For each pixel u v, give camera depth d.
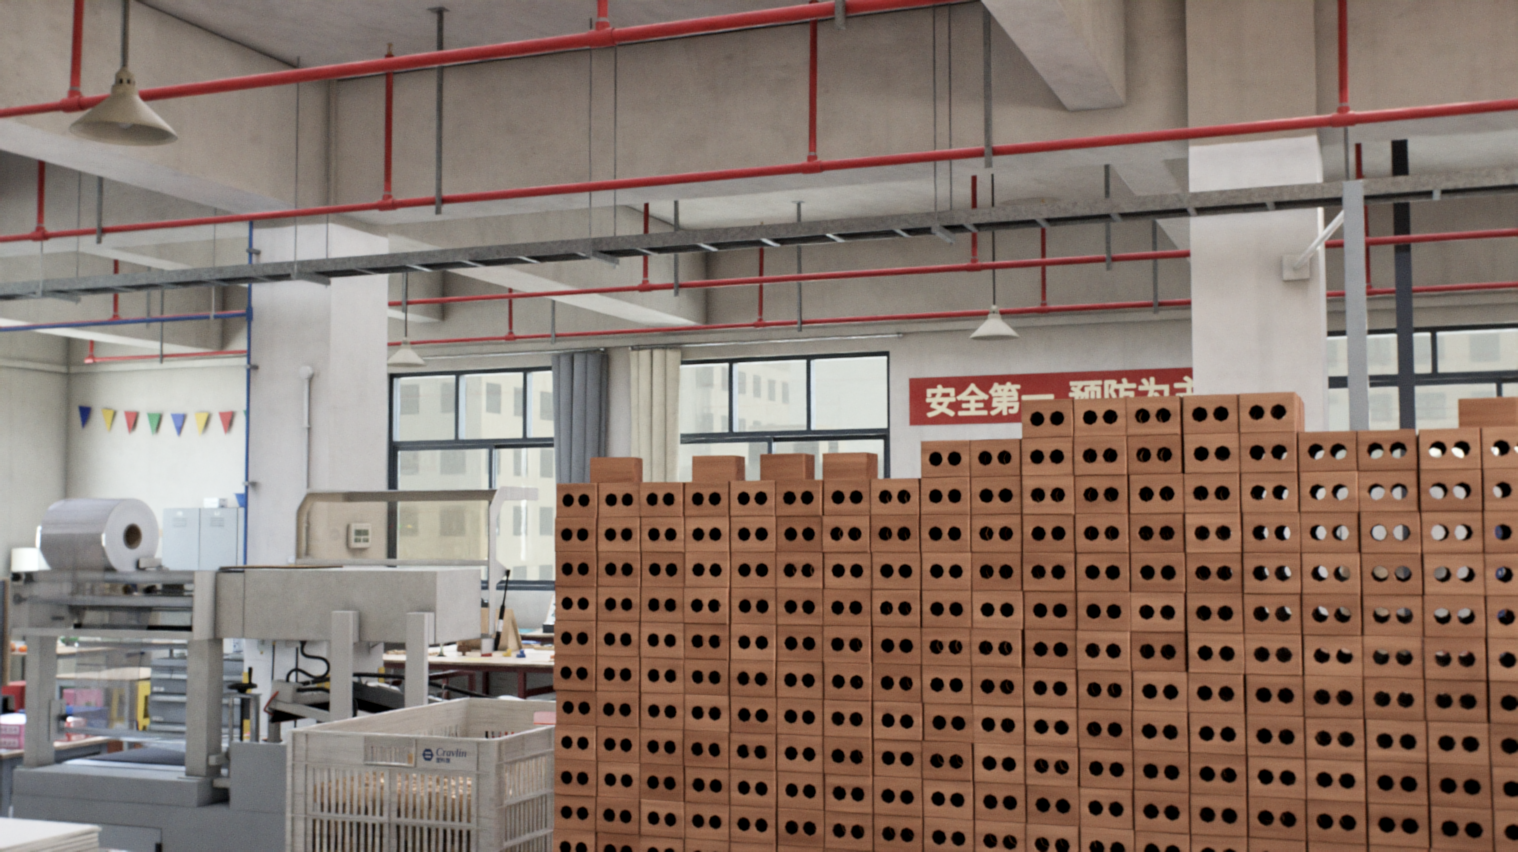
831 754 2.308
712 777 2.374
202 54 7.520
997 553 2.242
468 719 3.901
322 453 8.258
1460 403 2.078
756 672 2.357
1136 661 2.167
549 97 7.930
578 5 7.232
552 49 4.944
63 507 5.765
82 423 15.147
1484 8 6.416
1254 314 6.593
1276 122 5.959
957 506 2.264
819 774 2.316
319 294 8.323
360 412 8.506
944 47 7.214
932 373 12.246
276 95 8.012
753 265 12.829
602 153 7.805
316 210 7.489
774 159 7.479
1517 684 1.997
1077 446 2.207
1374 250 11.159
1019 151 6.306
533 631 12.900
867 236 7.104
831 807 2.305
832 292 12.575
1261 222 6.604
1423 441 2.052
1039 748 2.202
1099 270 11.836
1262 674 2.106
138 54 7.136
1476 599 2.018
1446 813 2.017
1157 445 2.171
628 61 7.784
